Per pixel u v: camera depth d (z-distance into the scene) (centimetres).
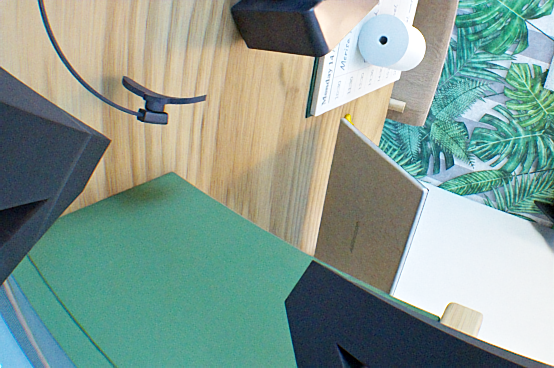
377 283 42.4
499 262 128.6
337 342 5.1
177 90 26.9
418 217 37.8
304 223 54.3
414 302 103.3
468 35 158.0
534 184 156.8
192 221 23.7
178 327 15.6
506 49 152.9
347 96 51.8
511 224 155.0
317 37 26.6
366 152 44.7
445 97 166.3
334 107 49.3
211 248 21.9
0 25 13.4
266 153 40.5
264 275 21.1
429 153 173.3
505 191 162.3
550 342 93.3
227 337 16.1
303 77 42.7
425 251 127.9
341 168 49.2
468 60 159.8
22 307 15.0
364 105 61.0
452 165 170.0
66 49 17.7
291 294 6.5
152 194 24.9
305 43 27.2
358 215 45.9
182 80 27.1
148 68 23.8
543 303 109.9
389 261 40.7
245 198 39.1
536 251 138.5
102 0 19.0
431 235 137.7
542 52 147.4
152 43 23.5
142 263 18.7
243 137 36.1
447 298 107.2
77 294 14.7
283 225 48.6
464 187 169.4
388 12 55.1
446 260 125.1
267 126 39.2
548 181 154.2
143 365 12.8
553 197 154.3
